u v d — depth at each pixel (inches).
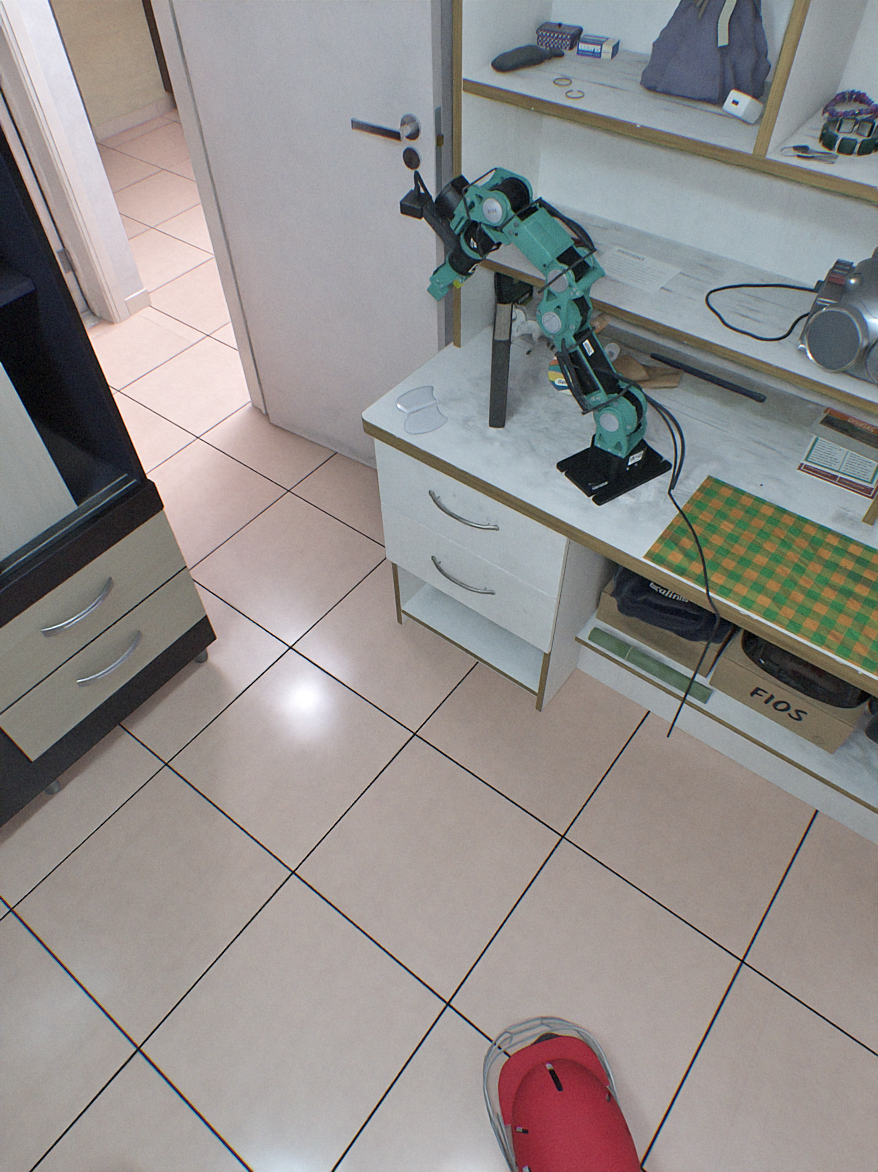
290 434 105.84
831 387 49.89
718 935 64.99
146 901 67.61
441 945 64.92
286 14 64.66
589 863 68.92
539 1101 52.04
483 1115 57.53
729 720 68.64
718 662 72.42
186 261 134.90
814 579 51.50
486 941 65.06
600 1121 50.80
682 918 65.96
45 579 59.43
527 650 79.59
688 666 71.87
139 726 78.33
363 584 89.24
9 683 61.57
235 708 79.44
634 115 47.90
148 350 118.66
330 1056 60.07
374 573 90.23
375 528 94.66
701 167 56.90
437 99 63.12
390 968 63.89
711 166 56.42
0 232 50.30
